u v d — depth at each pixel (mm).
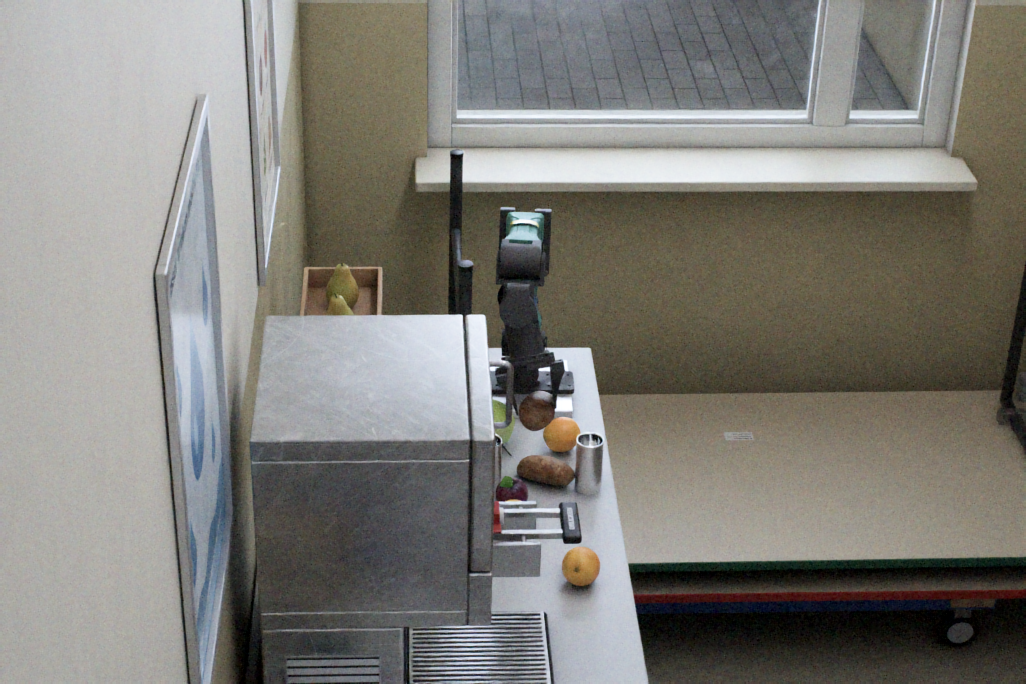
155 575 1805
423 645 2850
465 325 2670
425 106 4393
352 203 4516
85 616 1413
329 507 2452
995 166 4546
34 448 1224
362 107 4387
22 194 1190
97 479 1471
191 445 2086
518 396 3506
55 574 1294
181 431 1995
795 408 4599
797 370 4826
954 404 4631
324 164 4459
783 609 4208
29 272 1211
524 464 3272
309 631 2559
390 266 4611
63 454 1327
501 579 3047
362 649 2580
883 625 4369
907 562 4075
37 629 1231
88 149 1438
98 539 1474
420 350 2596
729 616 4386
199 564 2159
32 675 1214
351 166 4465
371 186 4495
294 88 4083
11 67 1159
